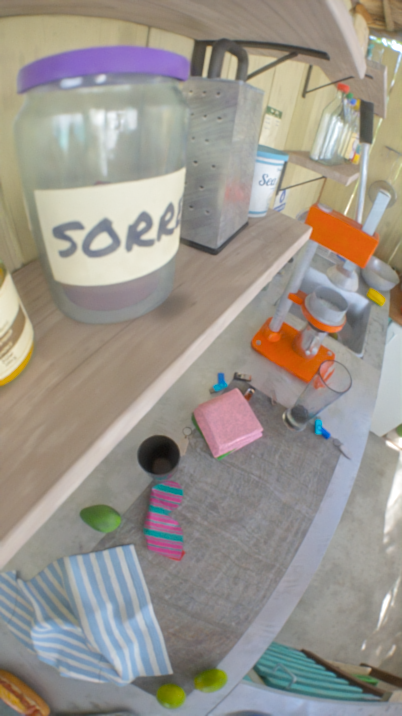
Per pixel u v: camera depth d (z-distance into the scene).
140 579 0.378
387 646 0.634
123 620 0.307
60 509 0.440
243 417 0.603
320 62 0.187
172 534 0.449
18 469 0.127
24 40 0.077
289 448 0.600
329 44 0.122
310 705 0.169
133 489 0.499
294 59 0.209
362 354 0.838
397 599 0.859
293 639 0.777
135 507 0.475
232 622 0.338
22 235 0.226
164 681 0.230
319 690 0.254
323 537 0.466
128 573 0.382
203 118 0.191
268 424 0.635
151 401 0.189
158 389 0.188
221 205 0.248
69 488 0.140
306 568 0.420
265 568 0.419
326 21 0.078
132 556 0.406
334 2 0.051
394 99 0.728
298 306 1.266
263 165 0.307
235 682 0.237
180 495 0.503
